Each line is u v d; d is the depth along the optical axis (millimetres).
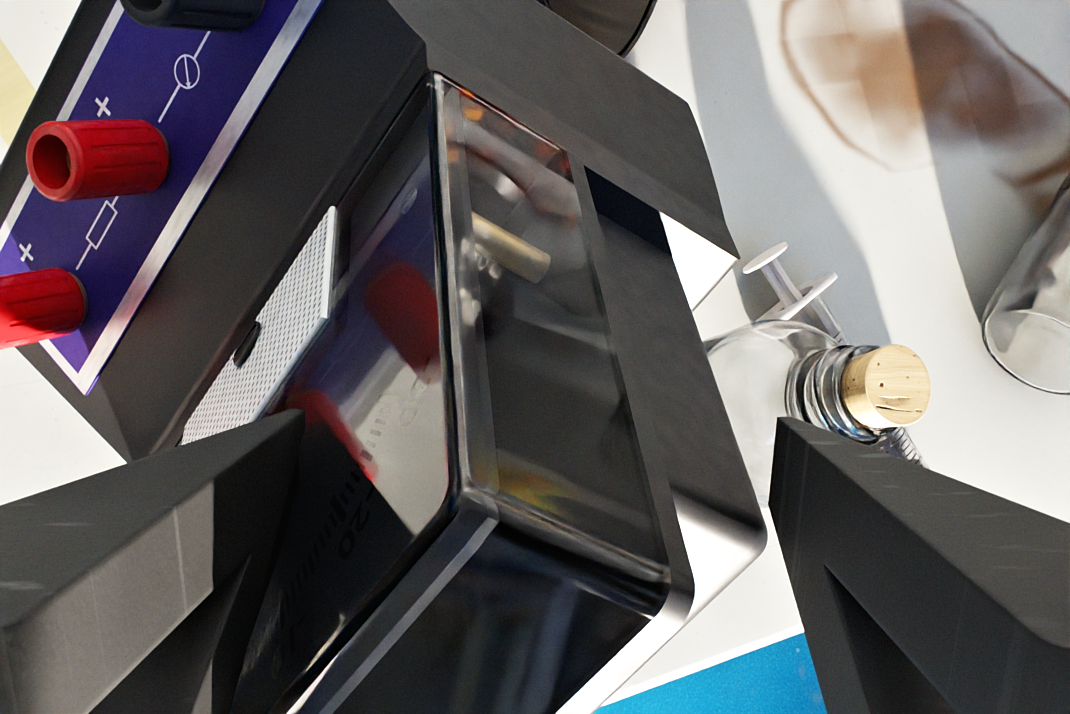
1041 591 77
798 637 1205
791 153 349
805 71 356
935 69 376
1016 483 361
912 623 88
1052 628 71
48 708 74
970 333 364
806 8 361
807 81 356
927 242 364
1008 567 81
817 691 1203
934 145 371
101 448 263
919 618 87
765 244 340
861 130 361
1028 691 71
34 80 271
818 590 110
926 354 356
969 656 79
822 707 1202
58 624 75
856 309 349
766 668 1185
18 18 271
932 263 363
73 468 260
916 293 359
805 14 360
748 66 349
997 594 76
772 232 342
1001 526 89
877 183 360
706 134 339
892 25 373
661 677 306
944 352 359
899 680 99
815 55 359
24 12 272
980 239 372
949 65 378
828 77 359
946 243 366
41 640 73
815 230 348
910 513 92
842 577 103
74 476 260
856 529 100
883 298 353
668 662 307
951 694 82
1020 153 385
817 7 362
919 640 87
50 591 75
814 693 1201
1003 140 383
